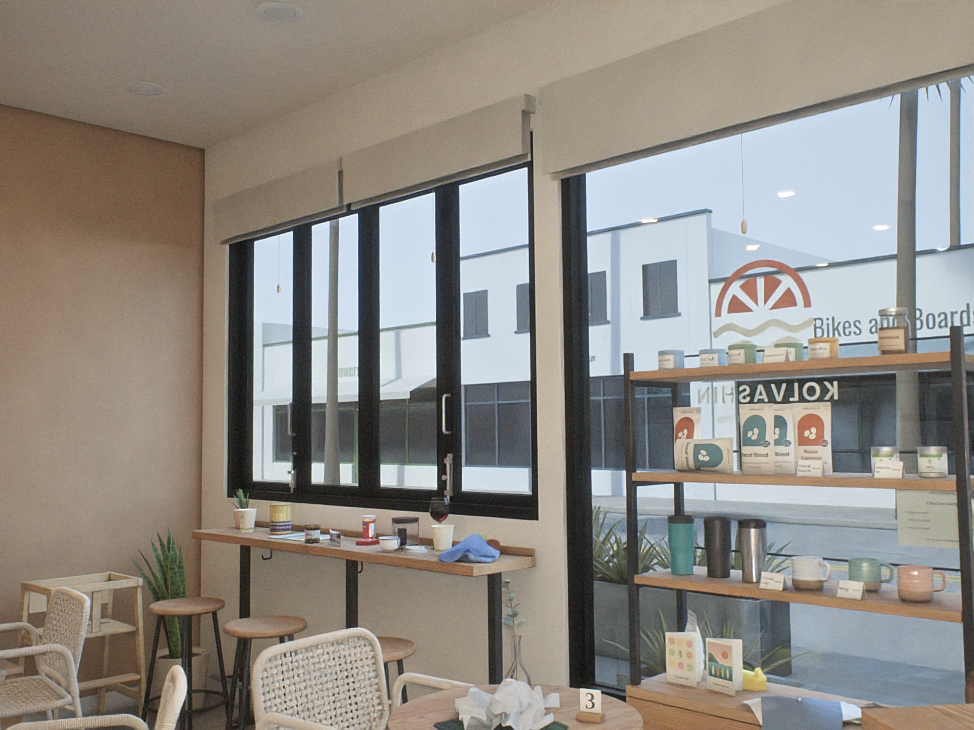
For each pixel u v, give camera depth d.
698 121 3.131
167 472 5.272
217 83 4.521
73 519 4.896
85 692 4.889
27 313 4.792
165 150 5.373
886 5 2.711
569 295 3.602
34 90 4.585
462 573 3.414
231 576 5.153
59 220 4.931
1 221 4.729
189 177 5.468
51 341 4.868
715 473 2.815
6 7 3.700
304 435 4.863
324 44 4.084
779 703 2.581
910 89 2.696
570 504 3.556
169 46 4.086
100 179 5.097
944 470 2.453
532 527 3.657
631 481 2.944
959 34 2.568
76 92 4.618
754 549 2.748
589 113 3.455
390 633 4.214
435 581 4.024
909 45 2.661
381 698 3.021
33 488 4.765
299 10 3.744
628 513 2.947
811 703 2.569
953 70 2.616
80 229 5.006
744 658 2.895
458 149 3.933
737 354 2.771
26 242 4.808
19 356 4.753
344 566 4.464
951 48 2.581
